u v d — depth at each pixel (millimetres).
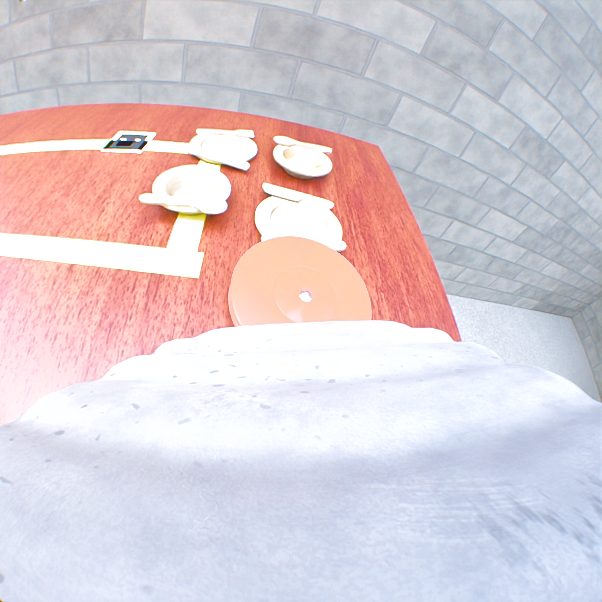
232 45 572
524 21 411
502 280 1573
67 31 396
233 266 346
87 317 254
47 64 456
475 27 480
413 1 453
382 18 509
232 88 685
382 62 624
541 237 1226
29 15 286
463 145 841
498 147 826
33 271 256
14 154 347
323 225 429
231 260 350
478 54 552
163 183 353
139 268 306
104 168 384
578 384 1666
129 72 578
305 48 595
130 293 286
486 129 773
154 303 289
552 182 918
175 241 342
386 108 752
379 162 642
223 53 589
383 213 508
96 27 425
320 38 570
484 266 1448
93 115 476
